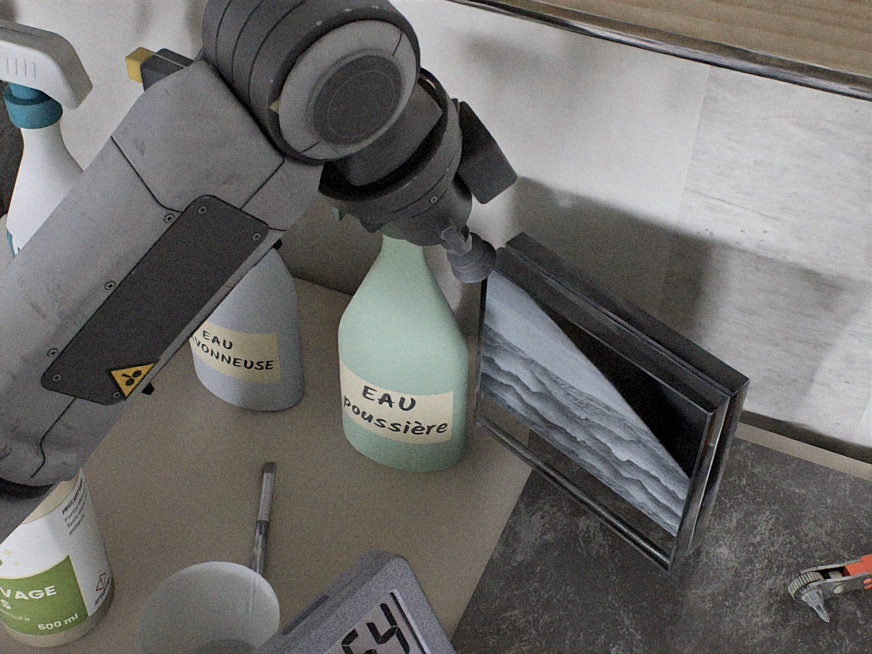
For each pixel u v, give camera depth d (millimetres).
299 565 826
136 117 480
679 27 506
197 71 482
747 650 788
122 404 521
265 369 882
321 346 965
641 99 789
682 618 802
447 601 809
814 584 796
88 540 742
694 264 859
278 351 872
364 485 873
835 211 785
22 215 866
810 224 799
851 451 916
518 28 792
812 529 852
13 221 876
